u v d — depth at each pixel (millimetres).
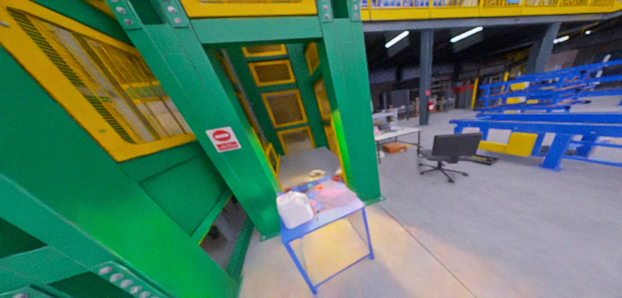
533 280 777
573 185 1356
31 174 385
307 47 2226
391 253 1029
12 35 437
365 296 825
